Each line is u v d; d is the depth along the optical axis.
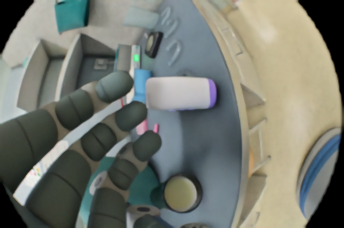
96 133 0.078
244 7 0.457
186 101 0.118
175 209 0.136
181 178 0.179
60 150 0.380
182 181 0.176
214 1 0.529
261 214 0.414
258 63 0.568
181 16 0.188
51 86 0.380
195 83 0.116
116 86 0.076
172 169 0.242
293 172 0.307
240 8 0.499
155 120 0.315
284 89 0.417
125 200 0.072
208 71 0.149
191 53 0.177
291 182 0.295
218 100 0.139
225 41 0.290
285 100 0.421
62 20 0.158
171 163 0.245
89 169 0.062
